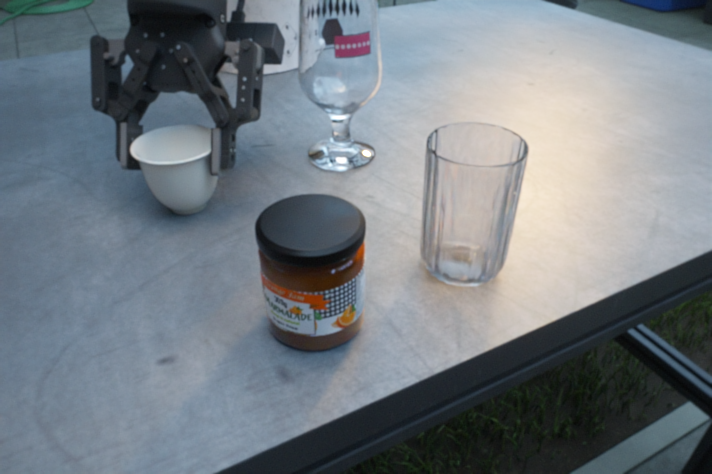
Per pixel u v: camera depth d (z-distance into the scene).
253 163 0.544
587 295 0.388
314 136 0.593
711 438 0.954
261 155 0.558
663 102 0.667
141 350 0.346
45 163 0.544
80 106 0.659
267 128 0.609
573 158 0.552
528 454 1.083
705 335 1.340
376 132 0.601
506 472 1.053
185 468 0.282
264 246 0.307
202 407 0.312
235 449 0.290
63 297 0.386
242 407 0.312
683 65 0.775
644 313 0.459
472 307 0.378
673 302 0.476
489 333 0.358
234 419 0.305
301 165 0.541
